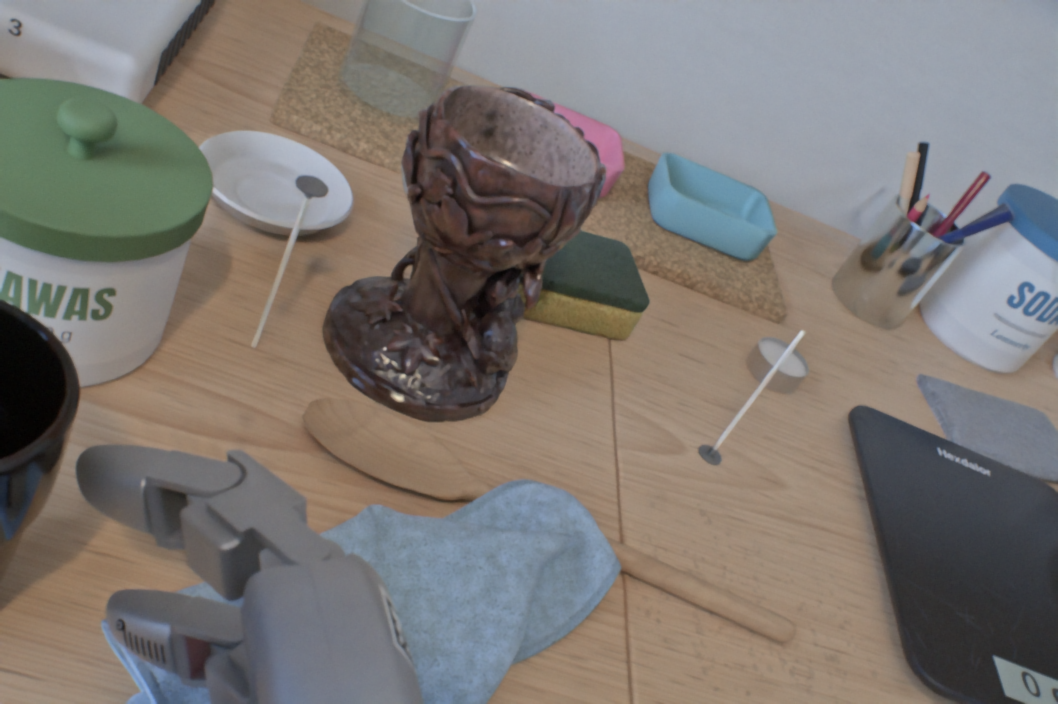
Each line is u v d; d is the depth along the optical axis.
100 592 0.391
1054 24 0.850
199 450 0.460
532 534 0.459
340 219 0.596
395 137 0.711
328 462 0.486
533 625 0.462
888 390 0.760
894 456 0.661
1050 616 0.602
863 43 0.864
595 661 0.464
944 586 0.581
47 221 0.393
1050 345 0.949
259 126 0.672
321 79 0.728
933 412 0.763
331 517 0.463
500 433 0.550
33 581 0.384
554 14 0.857
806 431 0.674
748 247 0.777
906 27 0.855
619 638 0.480
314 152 0.636
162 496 0.312
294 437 0.488
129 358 0.463
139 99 0.596
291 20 0.801
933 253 0.787
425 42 0.874
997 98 0.889
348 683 0.244
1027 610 0.597
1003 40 0.859
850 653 0.537
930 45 0.863
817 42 0.864
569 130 0.519
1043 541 0.660
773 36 0.862
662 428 0.612
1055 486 0.758
